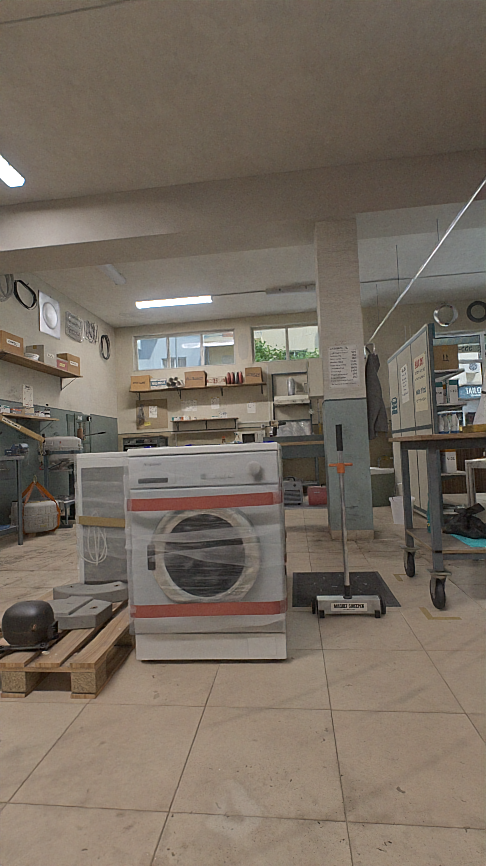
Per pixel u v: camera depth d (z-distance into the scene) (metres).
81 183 3.867
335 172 3.775
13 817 0.989
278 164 3.728
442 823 0.924
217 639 1.651
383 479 5.629
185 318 7.909
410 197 3.691
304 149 3.555
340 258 3.813
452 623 1.930
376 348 7.691
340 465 2.093
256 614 1.585
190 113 3.123
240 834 0.919
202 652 1.653
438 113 3.229
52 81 2.807
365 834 0.906
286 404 7.463
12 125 3.161
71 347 6.618
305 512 5.382
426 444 2.107
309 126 3.302
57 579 2.908
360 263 5.845
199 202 3.913
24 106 2.995
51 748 1.223
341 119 3.245
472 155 3.643
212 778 1.080
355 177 3.753
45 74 2.753
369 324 7.721
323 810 0.971
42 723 1.336
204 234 3.988
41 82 2.810
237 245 4.231
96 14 2.393
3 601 2.504
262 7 2.395
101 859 0.877
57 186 3.895
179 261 5.536
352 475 3.734
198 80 2.848
